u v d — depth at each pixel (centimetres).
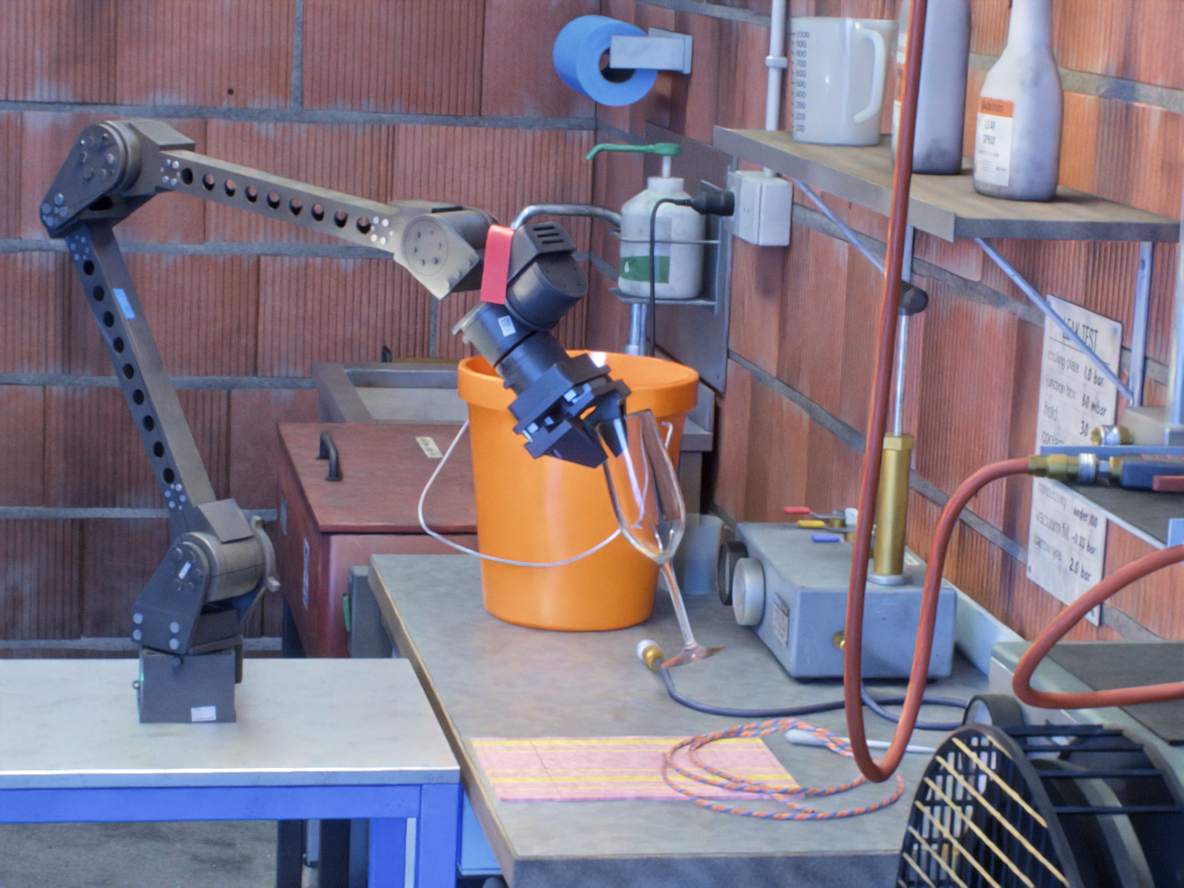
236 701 285.4
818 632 299.3
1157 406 271.1
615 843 247.3
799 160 311.7
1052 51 276.0
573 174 549.1
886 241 358.6
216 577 272.4
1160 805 140.8
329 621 360.2
